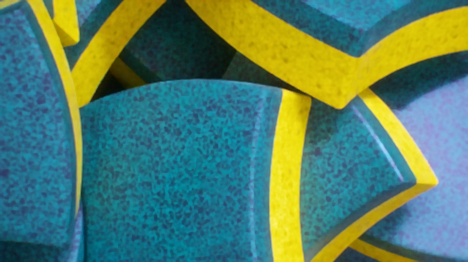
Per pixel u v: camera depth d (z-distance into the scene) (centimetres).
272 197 30.2
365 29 28.5
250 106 29.6
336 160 31.1
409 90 35.8
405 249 33.9
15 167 28.9
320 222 31.3
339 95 29.8
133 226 31.2
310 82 30.1
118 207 31.5
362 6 29.5
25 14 27.7
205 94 30.3
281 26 29.9
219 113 30.0
